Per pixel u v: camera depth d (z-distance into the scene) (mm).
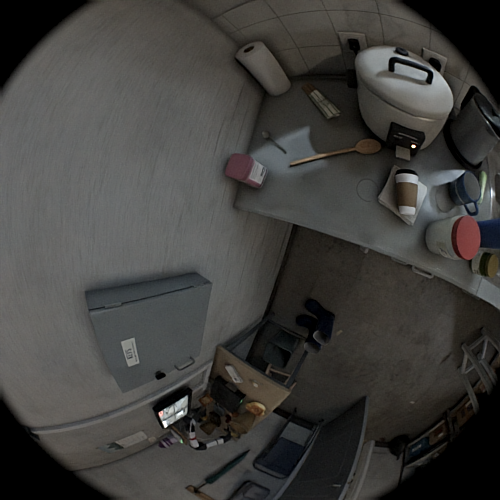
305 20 141
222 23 198
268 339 1520
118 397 359
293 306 1376
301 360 920
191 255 540
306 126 450
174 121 328
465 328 369
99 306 253
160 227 415
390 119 207
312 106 426
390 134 235
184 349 511
